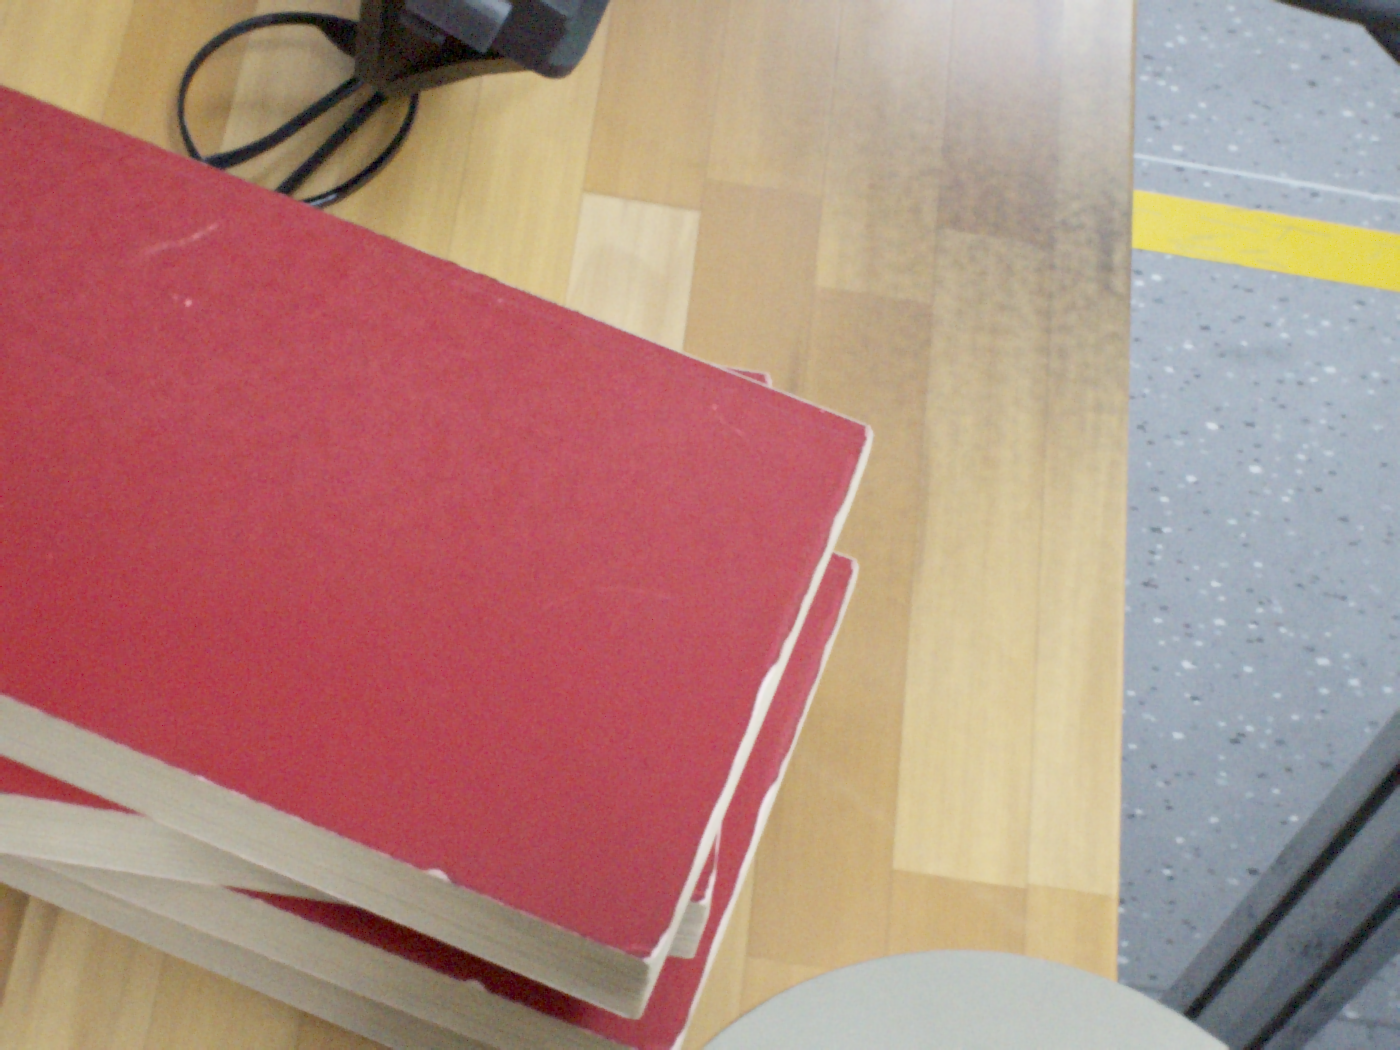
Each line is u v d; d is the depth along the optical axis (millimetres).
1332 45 1890
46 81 602
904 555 567
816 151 621
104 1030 491
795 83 631
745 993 512
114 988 496
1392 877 872
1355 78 1876
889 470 578
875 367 592
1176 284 1760
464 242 594
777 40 637
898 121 629
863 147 624
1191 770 1573
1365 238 1801
